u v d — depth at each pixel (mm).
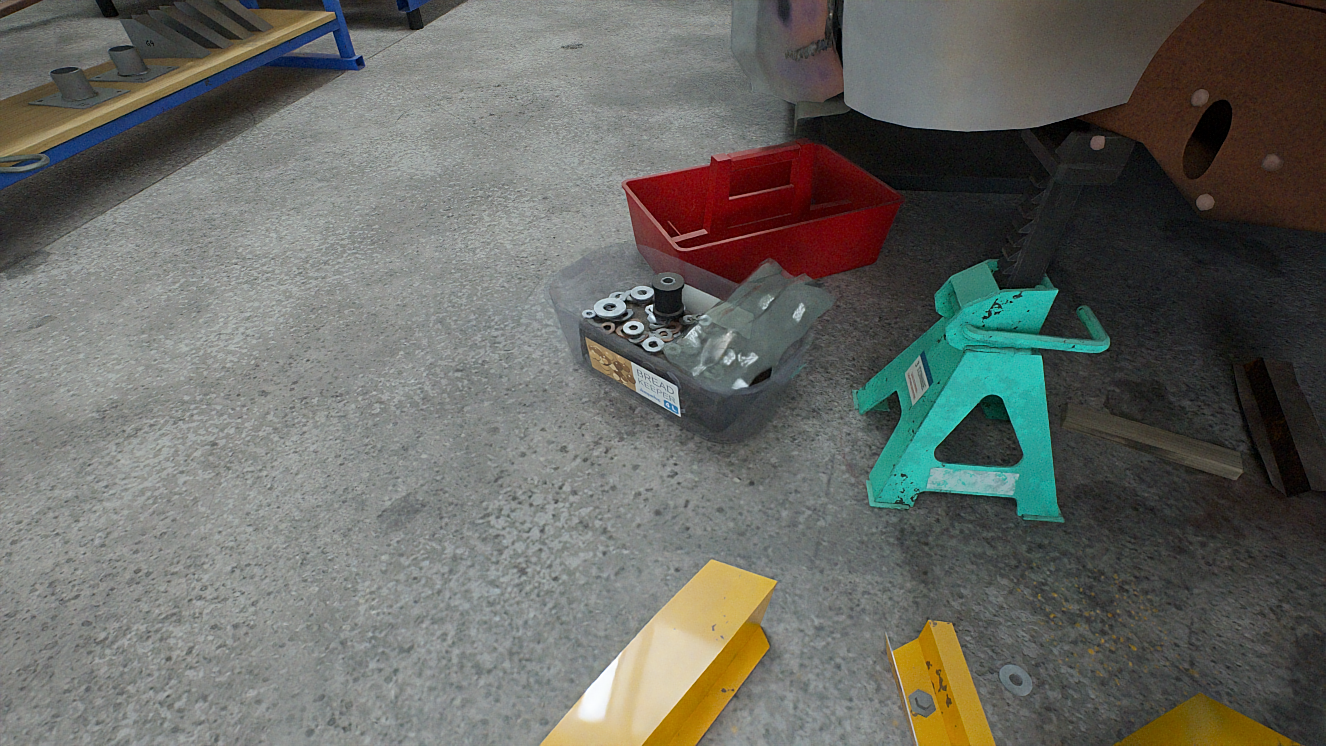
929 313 928
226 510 679
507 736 512
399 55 1904
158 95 1245
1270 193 386
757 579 551
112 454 739
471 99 1618
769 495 687
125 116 1189
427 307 949
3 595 609
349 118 1525
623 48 1943
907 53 460
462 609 592
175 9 1429
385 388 818
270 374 840
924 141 1314
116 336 903
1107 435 733
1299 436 707
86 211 1182
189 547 645
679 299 783
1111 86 436
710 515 668
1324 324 900
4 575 624
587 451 735
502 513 672
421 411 786
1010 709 524
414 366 850
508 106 1578
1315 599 594
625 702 478
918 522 659
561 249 1070
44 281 1009
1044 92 443
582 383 822
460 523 663
